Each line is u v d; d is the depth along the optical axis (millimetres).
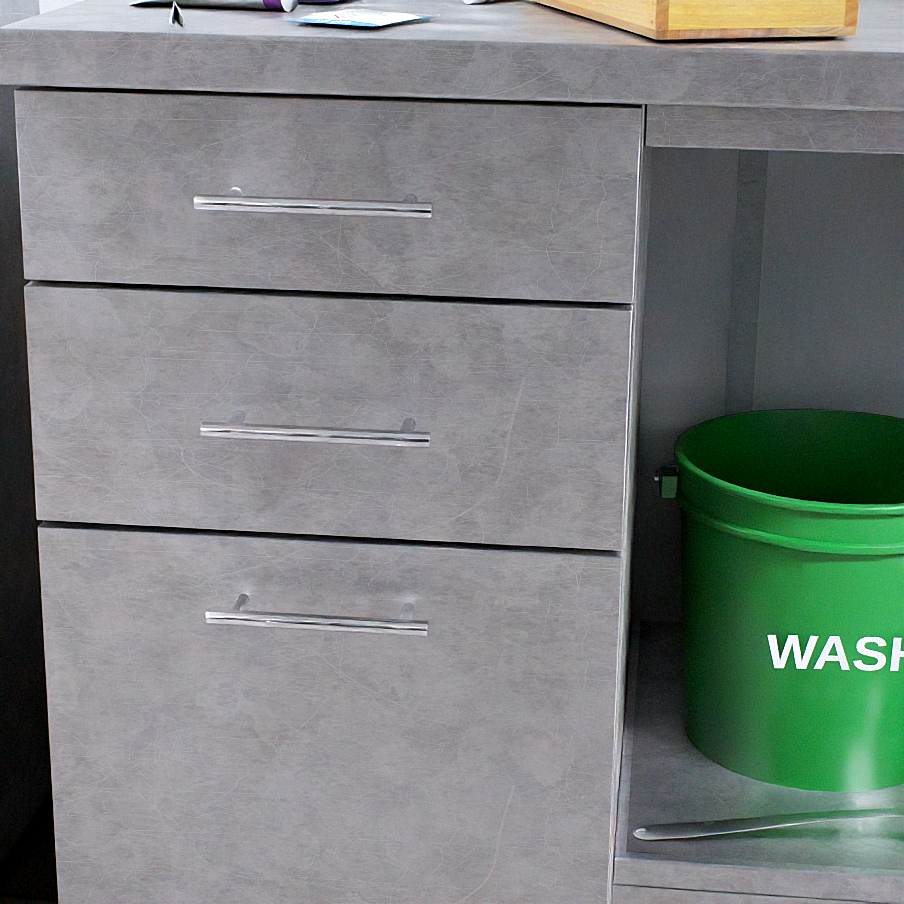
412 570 1507
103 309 1470
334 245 1436
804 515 1632
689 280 2003
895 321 1993
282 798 1579
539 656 1517
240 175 1428
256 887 1606
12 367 1906
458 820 1567
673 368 2033
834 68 1339
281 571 1519
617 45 1352
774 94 1349
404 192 1418
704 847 1626
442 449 1474
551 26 1459
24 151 1440
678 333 2021
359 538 1516
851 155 1947
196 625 1541
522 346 1443
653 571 2103
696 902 1611
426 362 1455
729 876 1601
